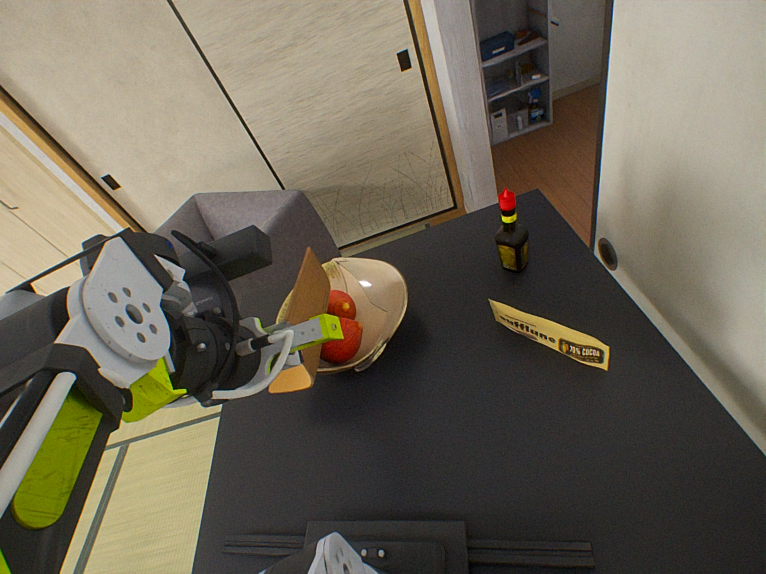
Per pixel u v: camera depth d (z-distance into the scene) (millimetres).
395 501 464
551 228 675
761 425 449
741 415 478
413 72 1711
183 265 337
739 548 344
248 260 323
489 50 2229
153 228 2135
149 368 200
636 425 433
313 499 498
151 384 229
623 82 491
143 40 1539
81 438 138
